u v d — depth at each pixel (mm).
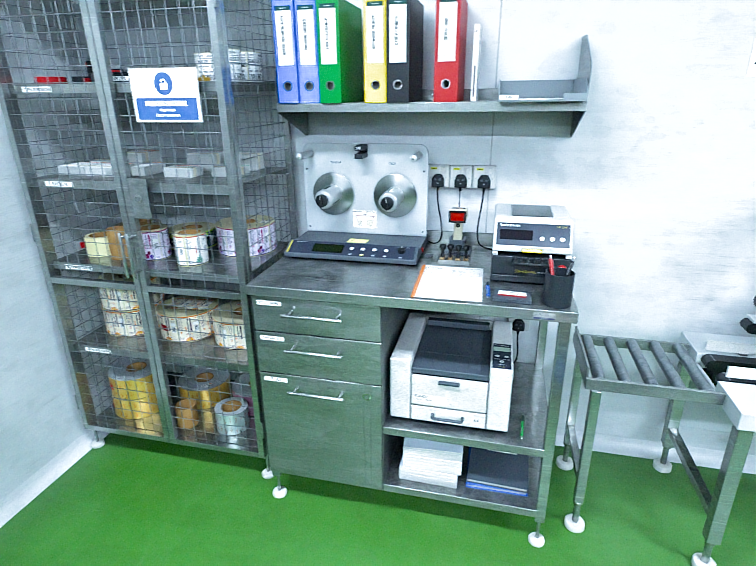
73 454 2175
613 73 1720
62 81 1767
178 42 1973
